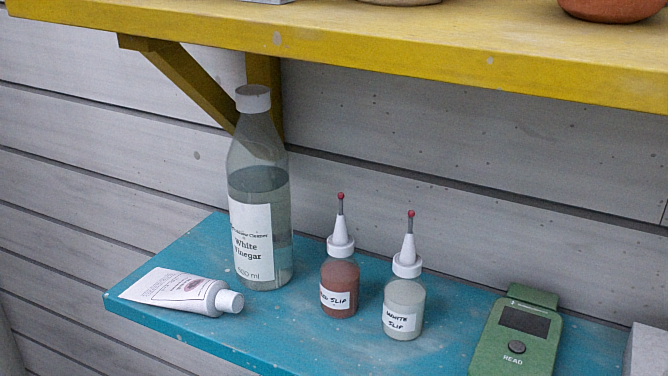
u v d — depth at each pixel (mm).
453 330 562
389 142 594
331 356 531
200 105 543
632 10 323
